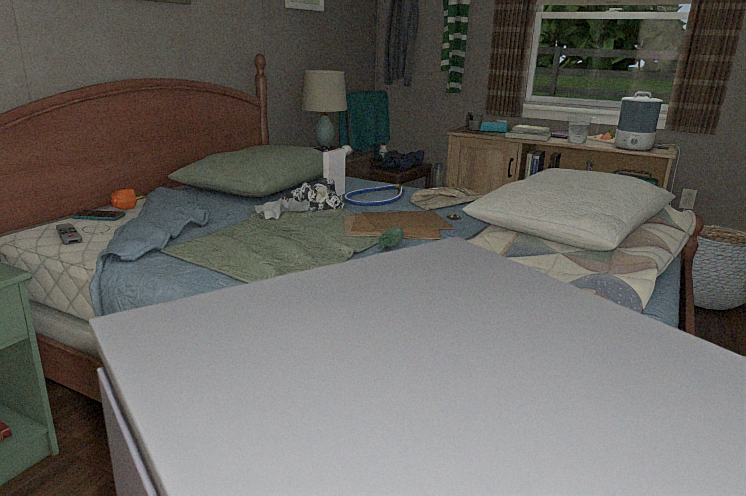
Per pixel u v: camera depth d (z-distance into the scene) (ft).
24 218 6.013
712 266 8.752
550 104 11.258
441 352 1.359
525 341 1.423
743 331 8.493
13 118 5.722
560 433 1.090
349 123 11.635
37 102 5.904
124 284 4.826
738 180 9.975
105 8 6.600
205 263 5.091
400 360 1.319
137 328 1.425
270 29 9.230
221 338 1.390
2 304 4.827
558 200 5.320
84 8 6.377
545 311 1.587
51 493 5.128
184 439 1.041
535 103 11.389
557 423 1.118
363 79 12.233
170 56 7.550
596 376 1.282
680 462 1.026
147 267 5.013
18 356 5.312
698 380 1.281
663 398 1.211
